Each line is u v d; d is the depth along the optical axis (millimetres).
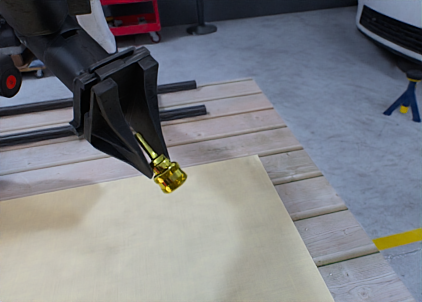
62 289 438
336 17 4191
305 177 596
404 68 2750
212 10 4187
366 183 1739
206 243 488
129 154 352
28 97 2733
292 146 673
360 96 2501
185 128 745
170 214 537
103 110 293
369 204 1619
